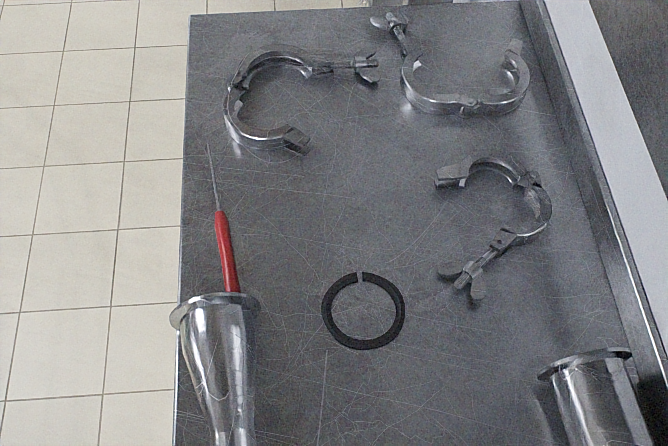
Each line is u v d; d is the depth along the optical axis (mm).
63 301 1391
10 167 1560
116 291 1405
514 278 536
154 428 1263
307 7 1843
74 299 1394
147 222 1490
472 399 486
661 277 472
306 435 472
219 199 570
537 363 501
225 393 440
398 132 609
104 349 1340
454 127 613
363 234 555
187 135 604
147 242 1465
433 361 500
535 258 546
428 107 614
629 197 510
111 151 1587
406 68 624
